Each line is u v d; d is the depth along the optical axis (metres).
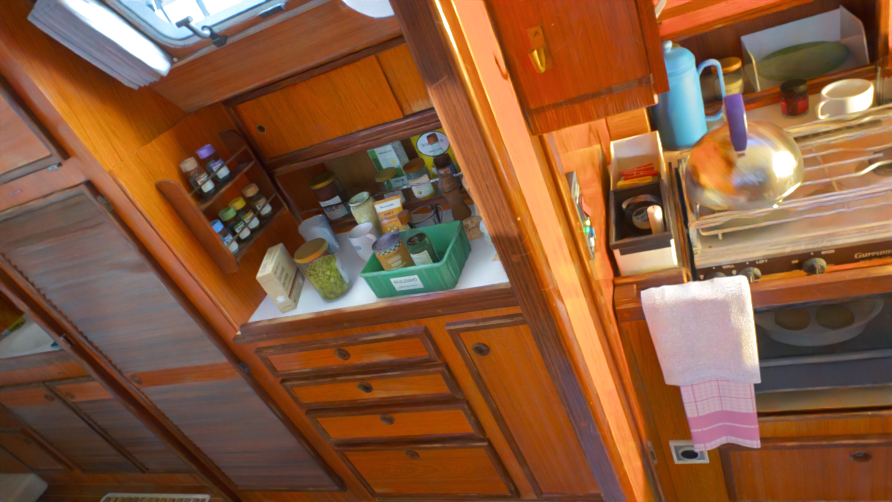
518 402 1.379
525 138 0.589
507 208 0.519
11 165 1.292
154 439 2.207
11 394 2.242
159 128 1.404
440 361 1.340
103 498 2.581
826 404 1.140
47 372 2.082
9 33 1.113
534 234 0.556
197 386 1.713
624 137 1.408
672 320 0.952
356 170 1.955
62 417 2.276
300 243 1.780
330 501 2.034
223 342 1.552
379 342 1.346
